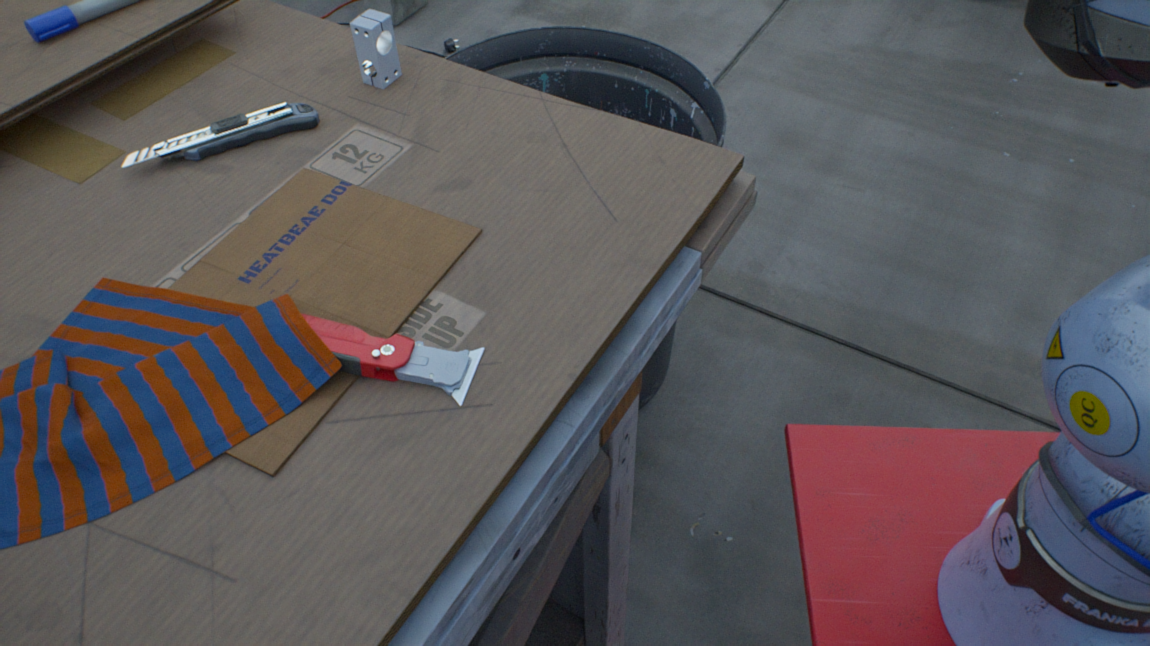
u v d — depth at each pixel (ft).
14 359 2.386
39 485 2.103
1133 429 1.215
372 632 1.856
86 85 3.276
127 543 2.010
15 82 2.988
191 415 2.223
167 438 2.190
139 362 2.304
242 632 1.865
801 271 6.713
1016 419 5.764
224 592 1.926
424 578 1.934
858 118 8.010
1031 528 1.845
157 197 2.833
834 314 6.412
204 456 2.149
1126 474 1.276
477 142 2.997
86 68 3.042
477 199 2.797
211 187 2.862
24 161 2.973
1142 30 1.284
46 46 3.142
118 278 2.588
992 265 6.718
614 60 5.346
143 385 2.259
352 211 2.749
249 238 2.675
